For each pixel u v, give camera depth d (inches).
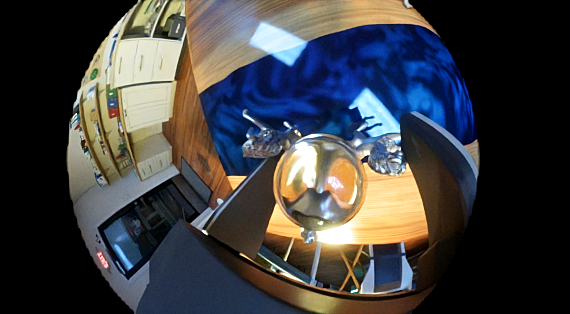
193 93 46.23
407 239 4.03
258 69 4.32
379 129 3.39
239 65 4.54
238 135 6.13
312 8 2.46
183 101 51.45
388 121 3.14
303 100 4.18
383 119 3.21
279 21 3.13
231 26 3.78
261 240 2.38
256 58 4.15
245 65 4.45
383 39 2.04
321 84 3.69
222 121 6.22
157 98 43.21
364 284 7.46
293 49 3.50
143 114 41.18
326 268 59.04
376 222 4.68
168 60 33.70
